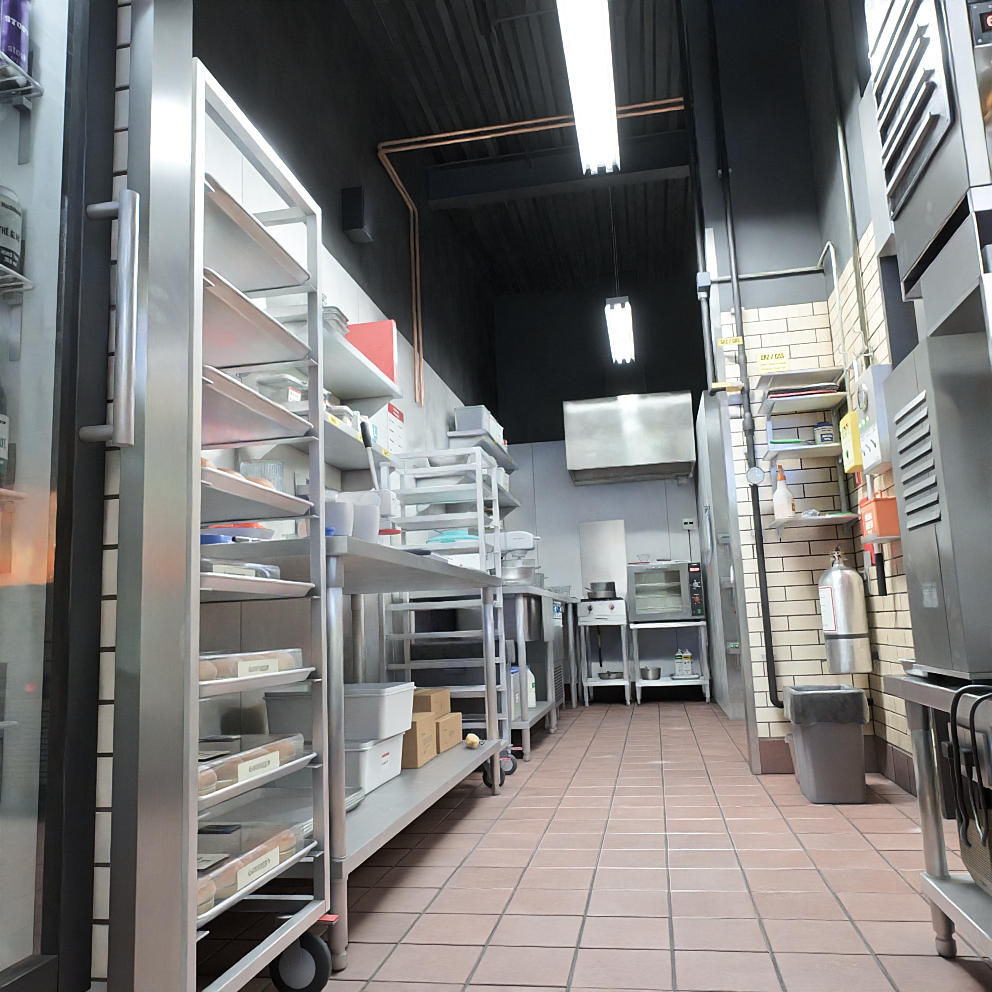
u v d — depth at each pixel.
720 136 4.069
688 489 7.736
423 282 5.577
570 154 5.784
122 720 1.056
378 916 2.064
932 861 1.699
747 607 3.797
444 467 4.242
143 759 1.054
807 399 3.648
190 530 1.251
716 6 4.233
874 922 1.880
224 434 1.698
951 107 1.169
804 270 3.940
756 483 3.740
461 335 6.685
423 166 5.813
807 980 1.598
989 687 1.322
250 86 3.150
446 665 3.733
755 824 2.810
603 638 7.687
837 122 3.410
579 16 2.967
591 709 6.792
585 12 2.949
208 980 1.722
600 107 3.451
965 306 1.208
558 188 5.773
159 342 1.156
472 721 4.107
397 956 1.805
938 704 1.474
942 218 1.239
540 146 5.738
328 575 1.852
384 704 2.523
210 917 1.253
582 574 7.799
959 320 1.266
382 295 4.635
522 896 2.168
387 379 3.645
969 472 1.405
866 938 1.790
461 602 3.761
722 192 4.091
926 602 1.544
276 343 1.664
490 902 2.132
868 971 1.626
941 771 2.785
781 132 4.079
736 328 3.930
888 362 3.049
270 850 1.489
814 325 3.919
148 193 1.160
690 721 5.709
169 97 1.228
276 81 3.396
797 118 4.074
